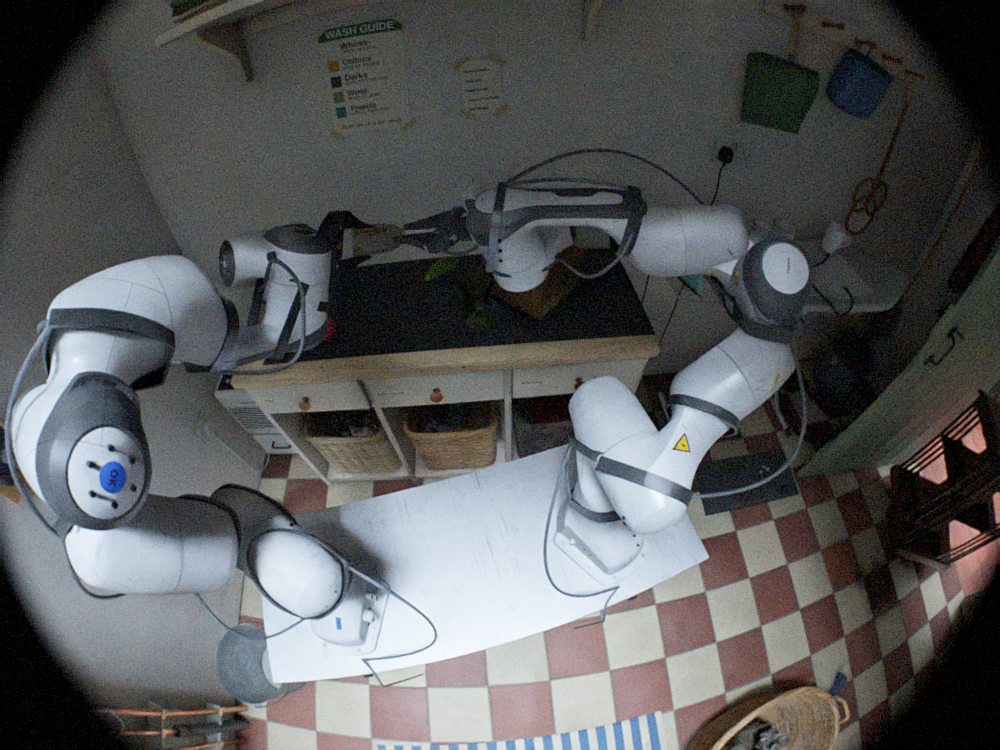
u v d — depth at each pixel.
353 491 1.503
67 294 0.191
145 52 0.552
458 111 0.894
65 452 0.150
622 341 0.993
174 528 0.281
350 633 0.603
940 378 0.850
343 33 0.685
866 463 1.365
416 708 0.976
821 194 1.080
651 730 0.884
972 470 0.729
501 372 0.995
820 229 1.203
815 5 0.569
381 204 1.085
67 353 0.188
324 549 0.460
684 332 1.630
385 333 1.028
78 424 0.164
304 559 0.419
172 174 0.859
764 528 1.320
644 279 1.388
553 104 0.894
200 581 0.297
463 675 1.059
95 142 0.594
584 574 0.739
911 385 0.892
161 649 0.689
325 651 0.626
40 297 0.499
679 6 0.663
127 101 0.635
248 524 0.432
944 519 0.800
